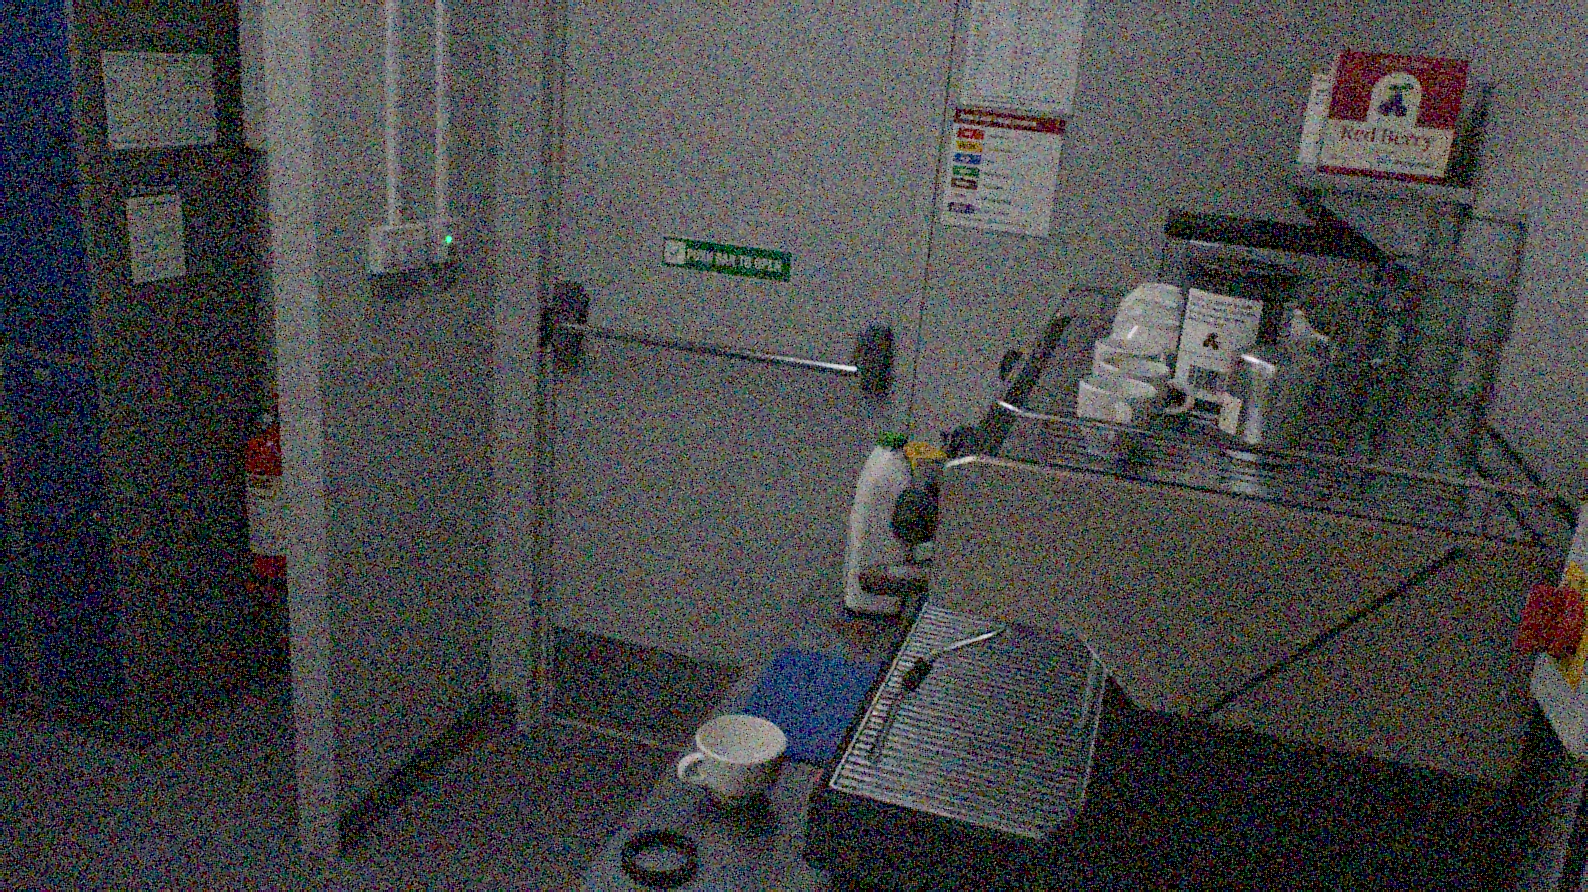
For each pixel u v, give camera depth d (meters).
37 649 2.781
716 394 2.678
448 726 2.817
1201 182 2.210
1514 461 1.154
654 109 2.546
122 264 2.500
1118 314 1.381
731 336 2.631
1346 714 0.902
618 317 2.699
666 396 2.715
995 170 2.310
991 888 1.032
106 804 2.580
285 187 2.076
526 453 2.784
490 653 2.964
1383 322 1.926
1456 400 1.159
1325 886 0.943
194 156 2.636
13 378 2.579
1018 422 1.050
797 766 1.317
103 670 2.733
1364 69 1.491
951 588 0.970
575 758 2.917
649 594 2.866
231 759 2.783
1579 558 0.771
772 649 1.580
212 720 2.932
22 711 2.868
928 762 1.118
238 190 2.780
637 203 2.613
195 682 2.913
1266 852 0.950
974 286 2.384
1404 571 0.863
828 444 2.630
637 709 2.962
